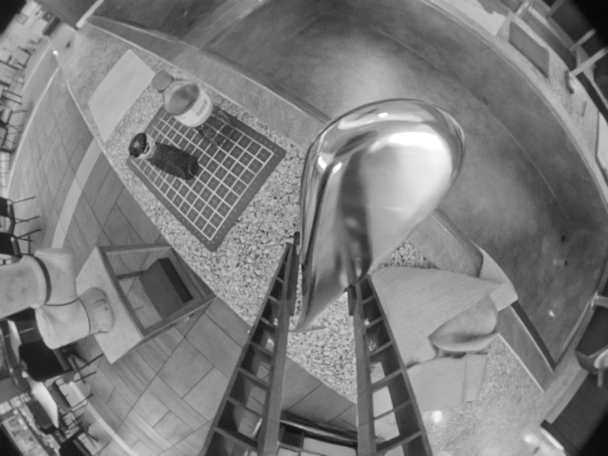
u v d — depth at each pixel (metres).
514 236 0.503
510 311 0.324
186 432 1.424
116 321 0.649
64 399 1.204
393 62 0.553
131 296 1.469
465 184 0.529
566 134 0.295
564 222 0.463
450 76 0.525
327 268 0.059
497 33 0.328
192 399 1.403
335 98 0.576
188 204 0.421
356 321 0.077
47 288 0.370
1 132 2.689
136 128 0.451
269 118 0.389
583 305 0.294
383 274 0.352
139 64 0.459
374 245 0.050
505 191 0.508
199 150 0.420
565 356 0.281
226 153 0.412
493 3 0.316
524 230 0.497
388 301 0.320
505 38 0.324
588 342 0.243
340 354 0.386
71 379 1.179
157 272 1.075
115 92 0.469
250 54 0.543
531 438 0.285
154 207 0.437
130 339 0.639
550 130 0.342
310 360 0.392
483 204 0.520
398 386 0.055
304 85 0.588
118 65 0.475
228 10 0.409
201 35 0.417
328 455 0.983
